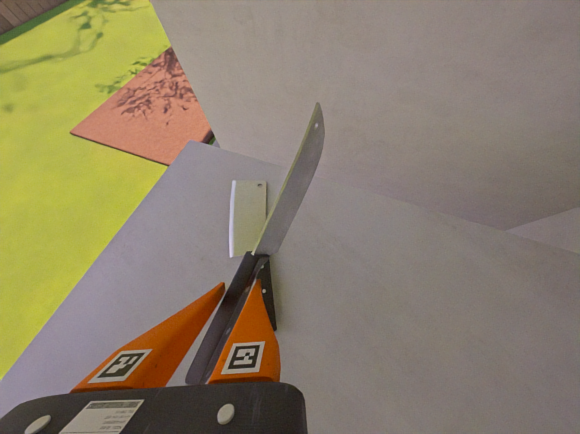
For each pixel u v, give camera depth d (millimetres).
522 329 343
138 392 77
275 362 96
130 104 2246
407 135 771
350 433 286
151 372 98
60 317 347
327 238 412
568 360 325
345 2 508
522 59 487
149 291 366
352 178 1117
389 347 331
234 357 97
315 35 592
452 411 297
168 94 2326
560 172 692
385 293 367
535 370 319
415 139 774
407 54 556
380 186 1093
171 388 78
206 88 915
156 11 692
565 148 622
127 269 383
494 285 374
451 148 754
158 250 399
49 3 3266
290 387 77
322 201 450
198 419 66
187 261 390
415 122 715
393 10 491
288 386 77
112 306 355
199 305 153
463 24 471
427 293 367
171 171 484
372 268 386
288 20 583
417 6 471
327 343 333
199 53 774
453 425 290
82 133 2048
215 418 66
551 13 415
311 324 345
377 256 397
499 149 696
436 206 1076
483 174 804
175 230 418
